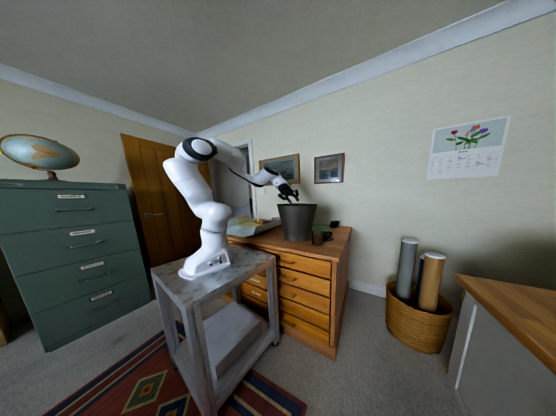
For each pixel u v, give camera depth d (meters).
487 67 0.757
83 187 0.875
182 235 1.803
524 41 0.692
